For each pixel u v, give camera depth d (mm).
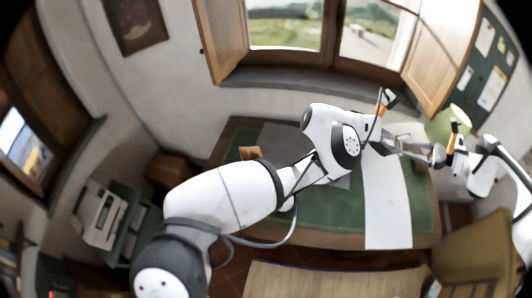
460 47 138
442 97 304
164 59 712
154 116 1180
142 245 954
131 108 1118
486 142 122
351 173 717
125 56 649
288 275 567
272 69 826
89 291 379
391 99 292
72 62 406
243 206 218
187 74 798
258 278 568
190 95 936
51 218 393
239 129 929
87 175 763
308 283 538
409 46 453
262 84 760
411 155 394
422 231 496
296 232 596
